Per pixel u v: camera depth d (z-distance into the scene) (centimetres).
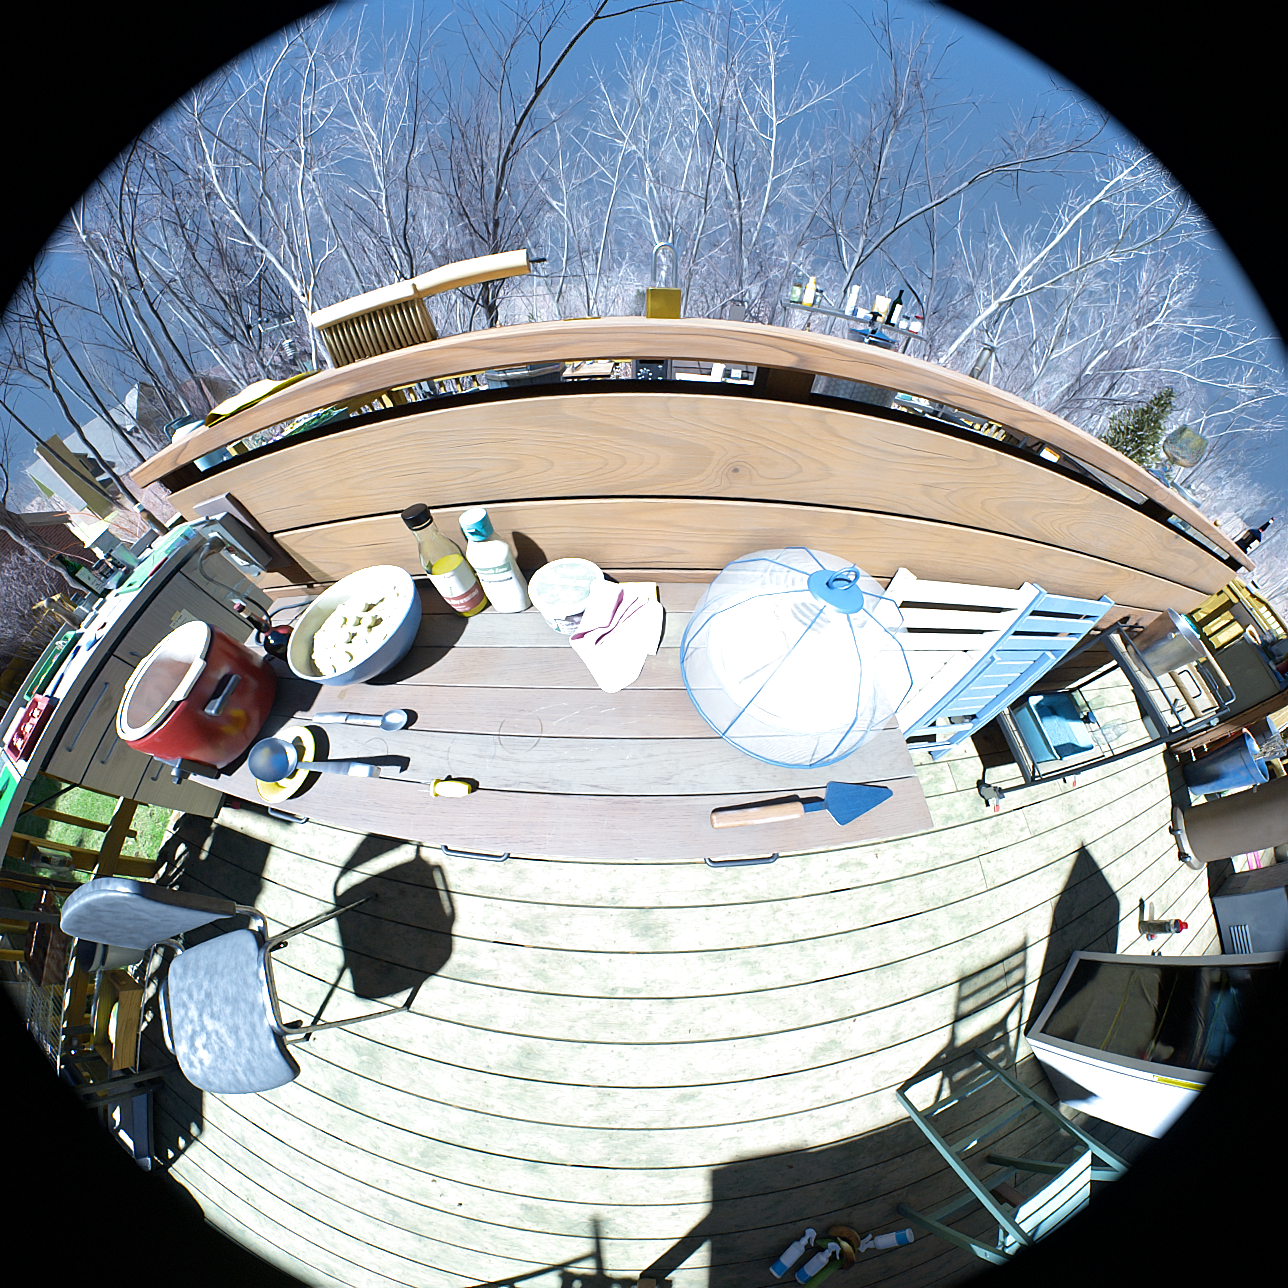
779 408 31.7
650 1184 39.9
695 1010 73.0
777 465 37.8
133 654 57.3
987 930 74.6
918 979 70.3
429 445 34.7
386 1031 62.5
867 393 121.3
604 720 42.1
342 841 97.7
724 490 41.5
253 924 73.2
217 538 36.2
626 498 43.5
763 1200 33.7
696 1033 68.9
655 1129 51.4
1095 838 83.2
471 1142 44.9
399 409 35.5
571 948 84.0
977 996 61.9
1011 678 77.1
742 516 45.0
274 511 39.3
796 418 32.4
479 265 21.9
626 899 93.1
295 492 37.3
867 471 37.1
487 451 36.2
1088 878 74.3
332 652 40.5
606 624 47.1
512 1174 39.8
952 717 123.9
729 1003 73.7
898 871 92.6
